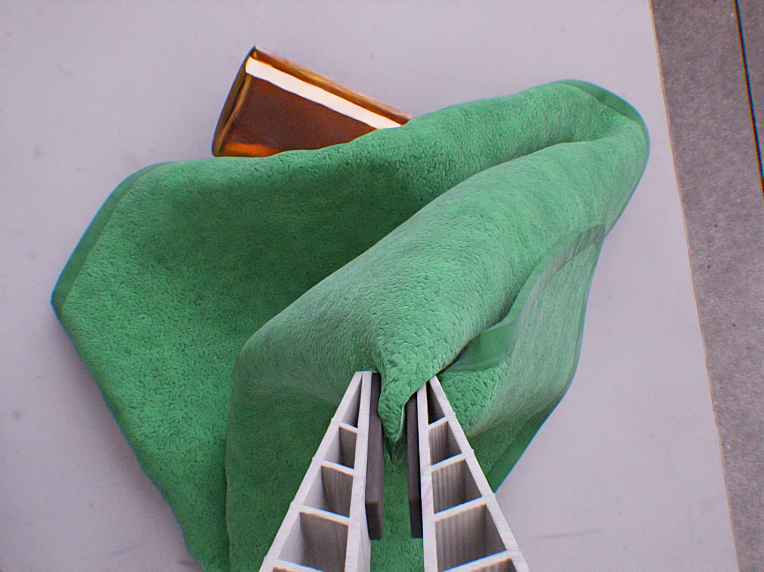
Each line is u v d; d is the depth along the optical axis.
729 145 1.055
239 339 0.243
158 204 0.223
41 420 0.244
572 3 0.255
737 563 0.278
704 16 1.038
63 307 0.233
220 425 0.243
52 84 0.237
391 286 0.135
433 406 0.120
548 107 0.239
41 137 0.238
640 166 0.246
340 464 0.112
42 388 0.243
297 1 0.245
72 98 0.238
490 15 0.252
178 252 0.229
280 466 0.235
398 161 0.210
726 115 1.052
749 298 1.075
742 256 1.069
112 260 0.231
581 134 0.254
